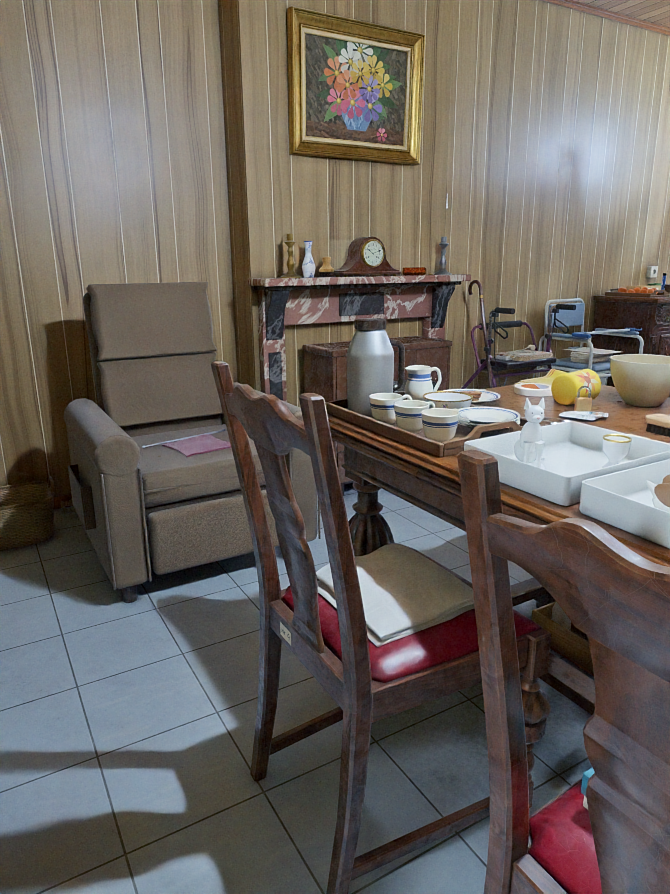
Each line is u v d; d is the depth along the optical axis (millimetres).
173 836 1300
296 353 3261
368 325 1476
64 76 2678
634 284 4877
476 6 3606
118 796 1400
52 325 2878
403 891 1182
